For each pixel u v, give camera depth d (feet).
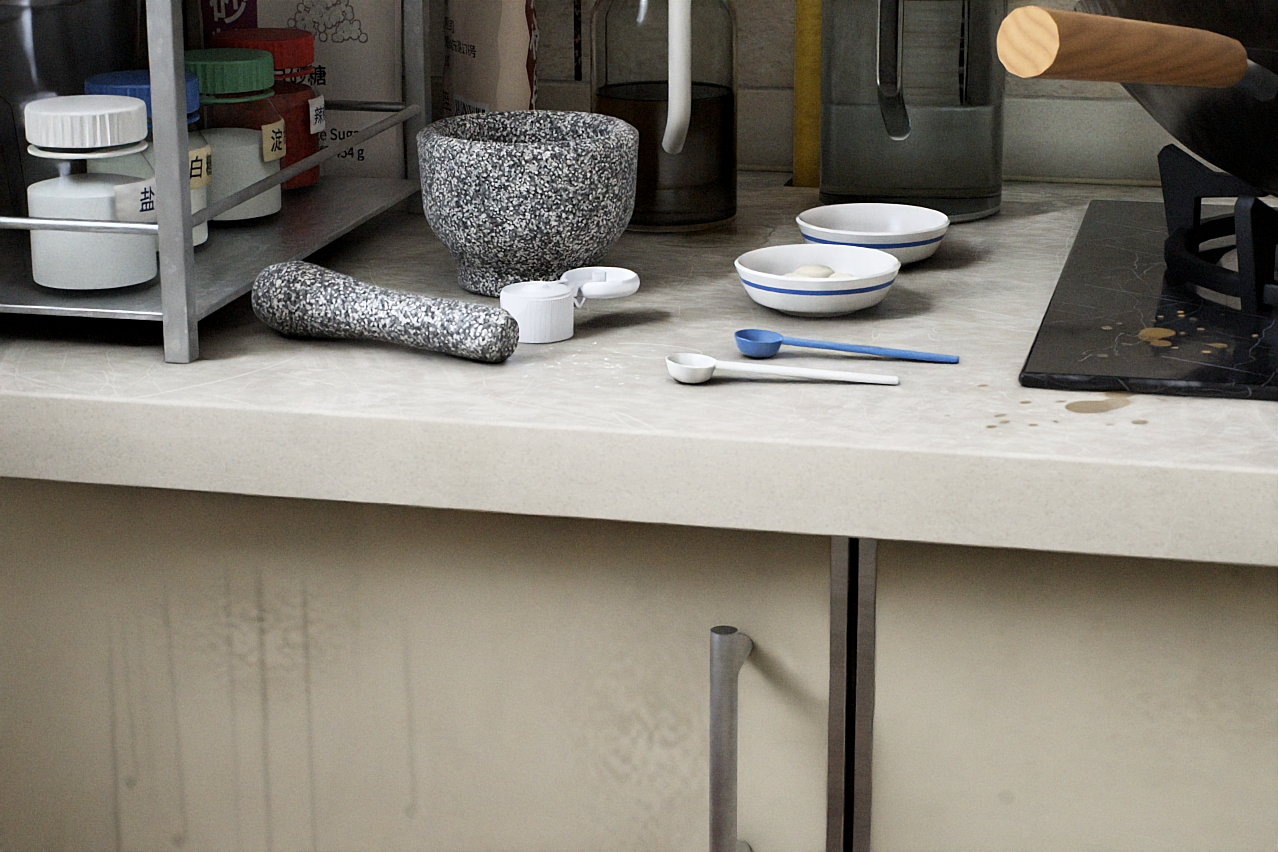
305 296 4.040
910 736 3.761
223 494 3.917
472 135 4.493
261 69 4.553
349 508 3.875
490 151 4.224
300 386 3.830
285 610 3.944
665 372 3.894
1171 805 3.696
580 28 5.510
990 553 3.662
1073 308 4.166
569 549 3.809
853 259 4.358
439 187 4.302
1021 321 4.183
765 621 3.767
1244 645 3.611
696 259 4.630
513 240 4.270
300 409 3.714
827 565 3.723
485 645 3.881
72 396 3.792
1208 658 3.627
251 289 4.427
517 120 4.524
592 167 4.258
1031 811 3.748
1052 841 3.752
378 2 5.261
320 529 3.895
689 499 3.608
